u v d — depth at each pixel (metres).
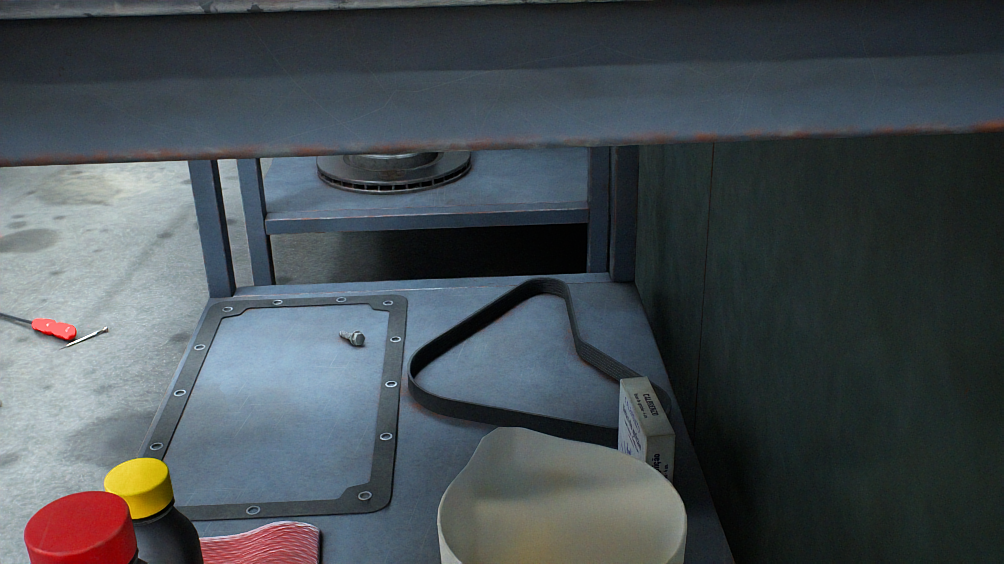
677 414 1.088
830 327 0.721
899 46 0.189
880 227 0.626
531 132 0.193
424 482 0.993
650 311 1.451
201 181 1.286
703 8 0.184
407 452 1.037
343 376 1.170
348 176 1.684
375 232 2.091
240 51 0.184
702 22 0.185
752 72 0.190
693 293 1.164
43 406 1.538
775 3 0.184
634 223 1.336
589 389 1.135
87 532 0.472
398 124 0.191
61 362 1.652
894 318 0.610
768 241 0.863
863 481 0.670
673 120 0.193
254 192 1.565
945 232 0.541
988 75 0.192
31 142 0.189
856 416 0.678
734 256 0.976
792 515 0.825
